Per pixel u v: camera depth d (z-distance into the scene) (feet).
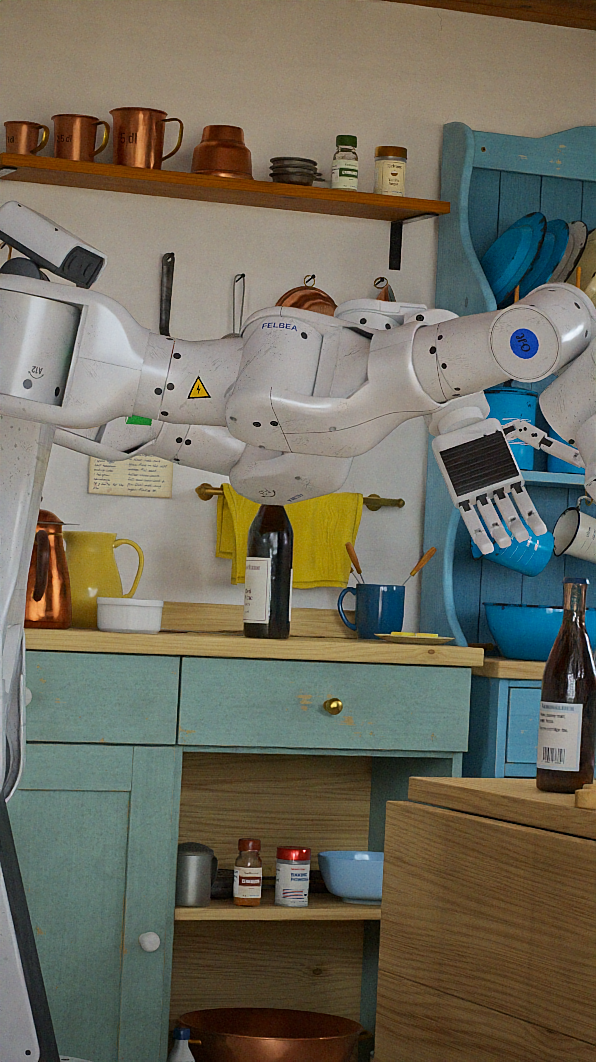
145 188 14.983
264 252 15.520
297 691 14.359
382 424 8.957
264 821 15.483
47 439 9.977
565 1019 8.640
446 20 15.961
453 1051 9.351
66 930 13.895
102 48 15.151
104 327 9.025
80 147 14.685
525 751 14.890
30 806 13.822
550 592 16.120
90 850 13.945
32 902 13.826
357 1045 15.706
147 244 15.248
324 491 10.692
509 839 9.056
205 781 15.345
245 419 8.960
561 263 15.445
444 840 9.502
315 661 14.470
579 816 8.804
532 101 16.179
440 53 15.947
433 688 14.665
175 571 15.313
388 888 9.902
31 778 13.797
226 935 15.394
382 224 15.805
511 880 9.027
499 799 9.324
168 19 15.301
